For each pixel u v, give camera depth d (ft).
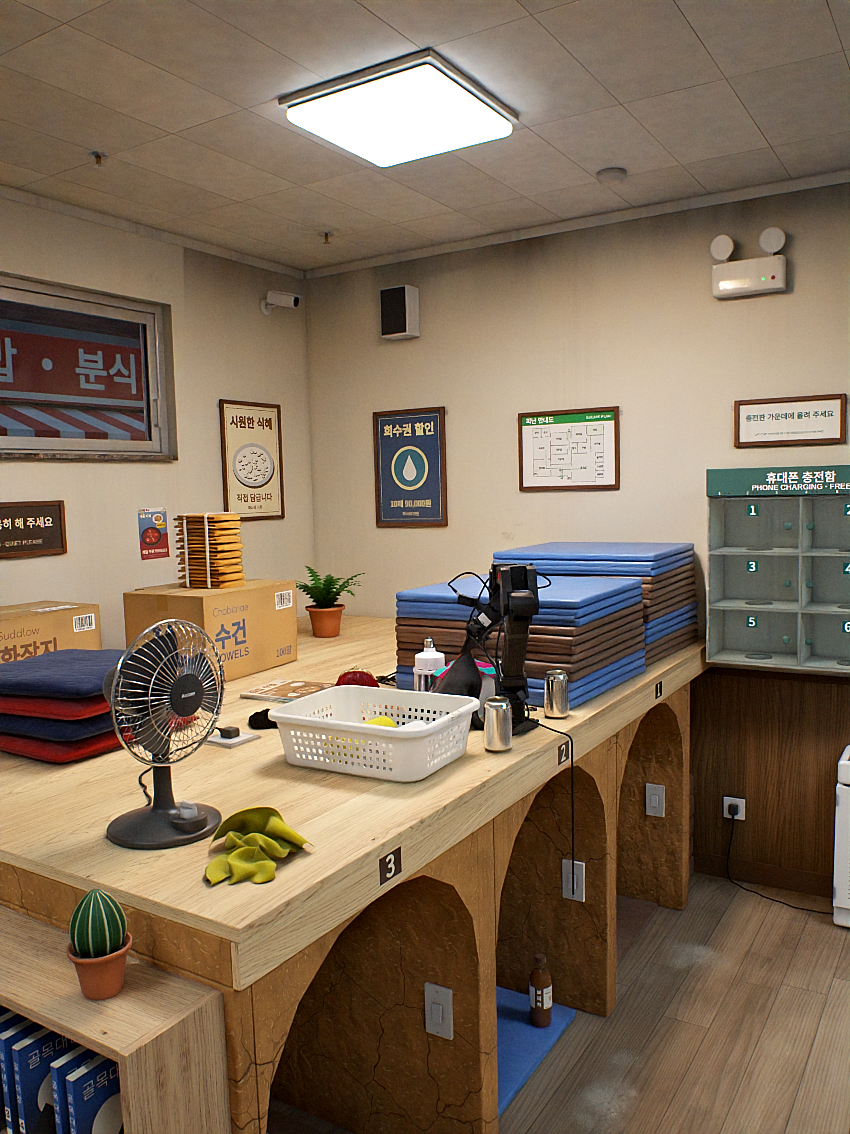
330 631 12.535
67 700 6.966
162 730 5.346
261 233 12.384
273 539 14.141
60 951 4.729
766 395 11.005
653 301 11.630
